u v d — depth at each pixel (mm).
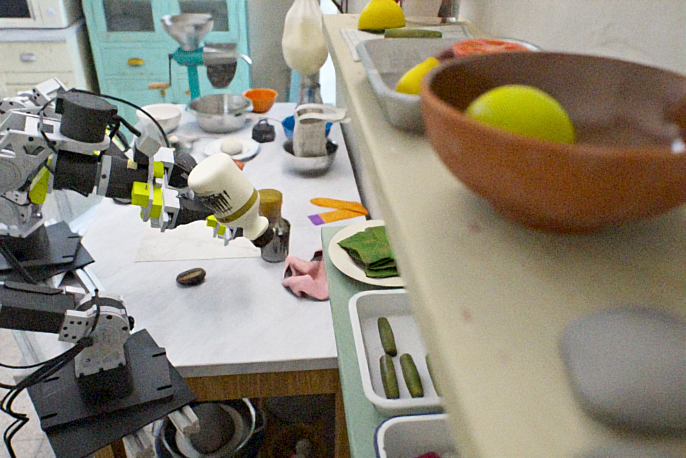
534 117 280
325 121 1768
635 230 309
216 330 1210
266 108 2280
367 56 481
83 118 757
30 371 1087
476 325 241
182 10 3343
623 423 190
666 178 240
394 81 516
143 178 828
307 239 1517
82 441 927
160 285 1337
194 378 1228
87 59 3585
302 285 1291
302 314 1259
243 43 3466
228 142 1930
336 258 833
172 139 1986
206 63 2225
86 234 1517
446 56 542
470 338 234
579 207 254
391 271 806
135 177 823
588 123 360
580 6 479
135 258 1423
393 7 663
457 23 733
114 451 1317
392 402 585
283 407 1788
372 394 593
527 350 229
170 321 1232
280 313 1261
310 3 1778
